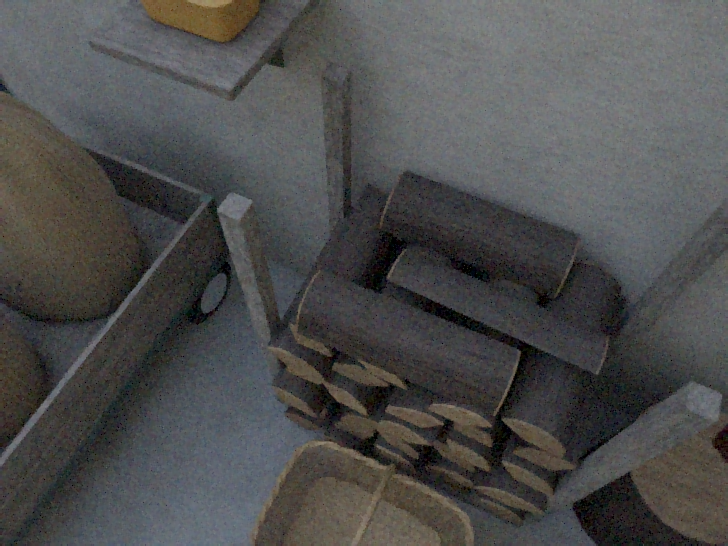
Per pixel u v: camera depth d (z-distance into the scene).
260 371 1.491
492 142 0.945
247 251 0.815
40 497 1.095
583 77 0.782
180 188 1.267
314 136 1.137
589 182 0.920
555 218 1.017
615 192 0.912
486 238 0.994
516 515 1.145
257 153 1.270
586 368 0.862
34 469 1.041
